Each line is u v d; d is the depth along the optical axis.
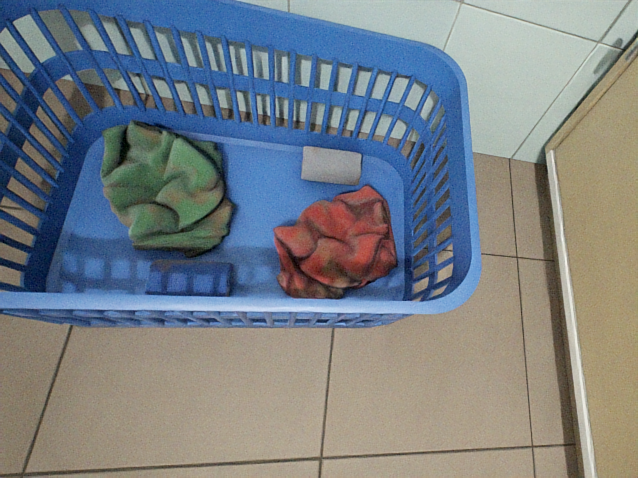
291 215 0.687
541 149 0.863
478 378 0.691
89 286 0.562
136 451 0.519
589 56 0.655
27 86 0.508
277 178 0.702
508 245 0.807
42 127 0.532
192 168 0.603
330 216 0.660
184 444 0.536
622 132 0.619
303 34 0.564
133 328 0.565
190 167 0.603
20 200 0.500
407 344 0.675
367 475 0.589
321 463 0.578
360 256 0.627
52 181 0.551
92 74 0.647
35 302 0.349
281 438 0.572
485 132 0.808
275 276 0.643
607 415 0.585
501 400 0.690
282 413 0.583
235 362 0.588
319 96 0.650
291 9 0.564
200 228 0.607
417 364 0.668
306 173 0.677
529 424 0.690
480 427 0.663
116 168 0.599
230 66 0.590
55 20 0.564
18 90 0.629
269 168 0.704
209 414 0.556
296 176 0.715
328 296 0.624
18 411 0.497
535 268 0.808
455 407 0.662
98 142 0.631
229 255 0.633
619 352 0.576
